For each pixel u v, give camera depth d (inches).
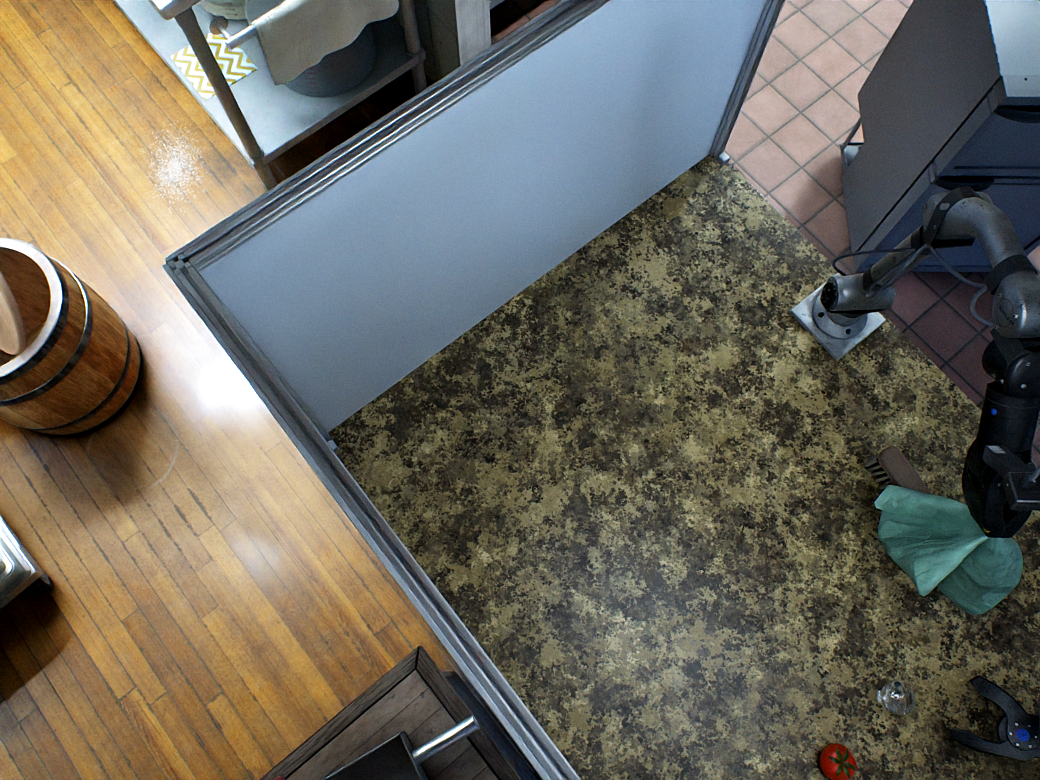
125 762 85.45
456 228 50.24
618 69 48.05
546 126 47.70
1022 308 40.17
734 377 64.07
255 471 95.02
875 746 55.91
